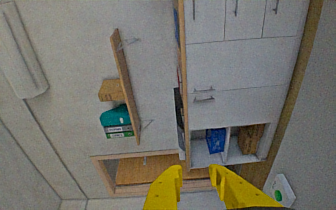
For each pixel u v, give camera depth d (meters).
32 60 1.730
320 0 1.084
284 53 1.362
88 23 1.643
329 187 0.305
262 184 2.264
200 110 1.644
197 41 1.300
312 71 0.334
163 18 1.644
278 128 1.819
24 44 1.625
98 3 1.552
